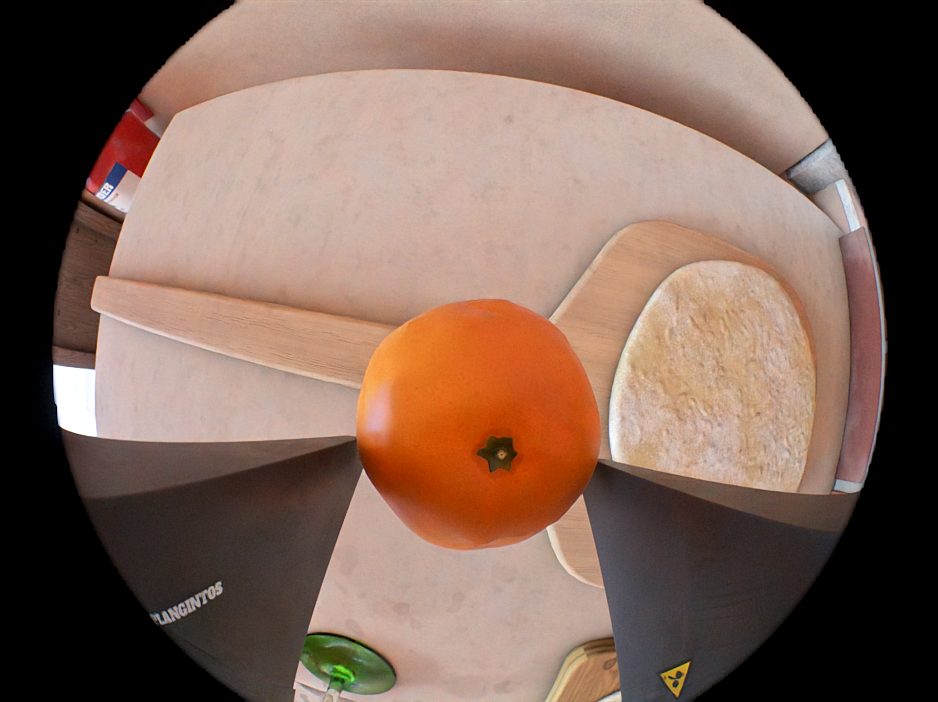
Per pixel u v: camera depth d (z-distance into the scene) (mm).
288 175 179
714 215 179
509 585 161
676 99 269
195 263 175
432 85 185
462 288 174
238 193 178
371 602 159
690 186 181
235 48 220
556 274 175
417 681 153
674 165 182
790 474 148
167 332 160
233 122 184
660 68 233
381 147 181
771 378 154
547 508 72
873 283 121
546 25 221
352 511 164
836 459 165
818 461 166
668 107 287
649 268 164
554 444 72
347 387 169
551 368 75
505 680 154
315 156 180
